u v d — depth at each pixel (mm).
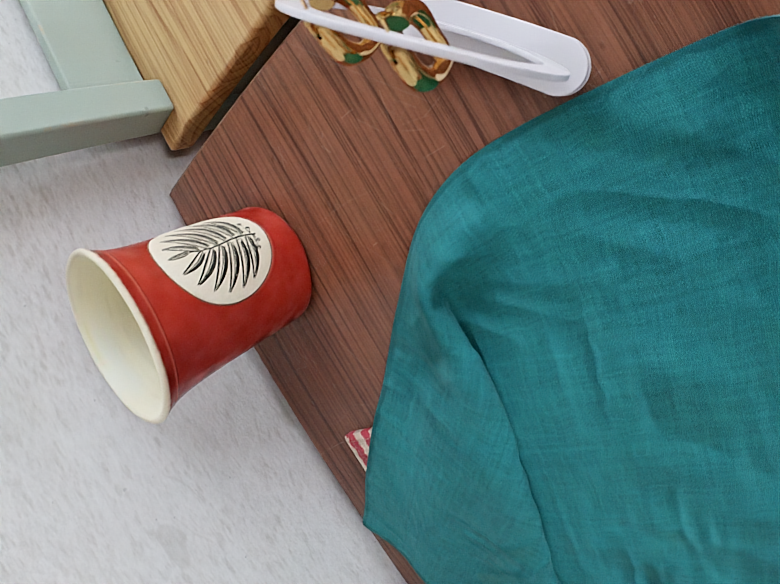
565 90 156
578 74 151
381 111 208
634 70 144
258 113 251
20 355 248
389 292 246
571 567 238
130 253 204
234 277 227
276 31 270
